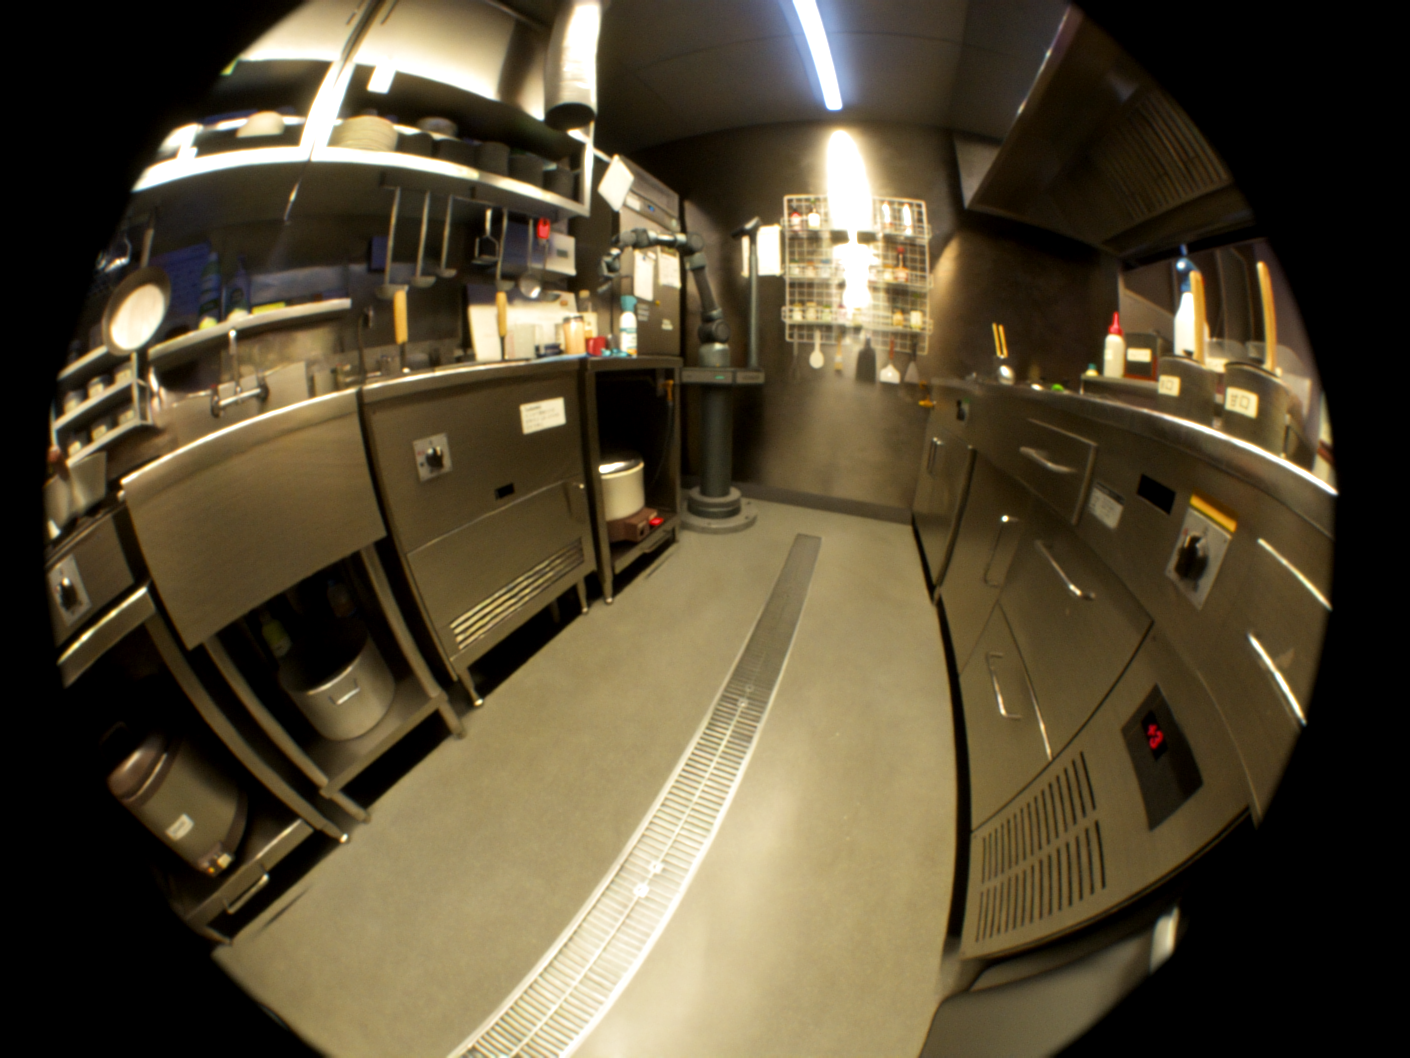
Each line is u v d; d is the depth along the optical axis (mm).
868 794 615
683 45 650
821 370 1831
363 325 750
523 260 1103
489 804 584
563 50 428
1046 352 1192
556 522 996
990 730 507
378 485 519
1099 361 1017
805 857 503
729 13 434
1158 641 158
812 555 1649
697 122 1313
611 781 686
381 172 419
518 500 855
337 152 253
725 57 729
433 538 648
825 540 1775
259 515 294
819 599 1327
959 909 298
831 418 1910
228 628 397
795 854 513
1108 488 293
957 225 1155
